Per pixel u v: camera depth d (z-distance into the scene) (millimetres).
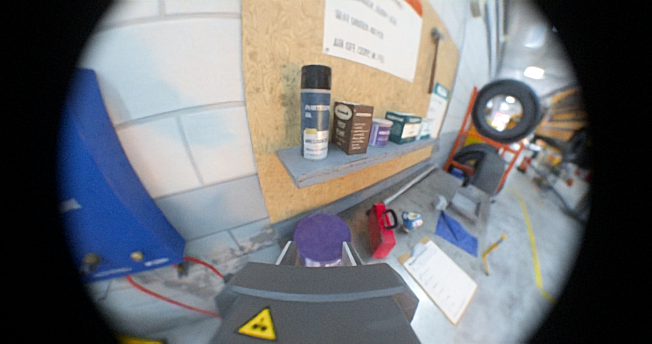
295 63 288
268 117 320
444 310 273
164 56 153
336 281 62
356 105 295
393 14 328
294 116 355
